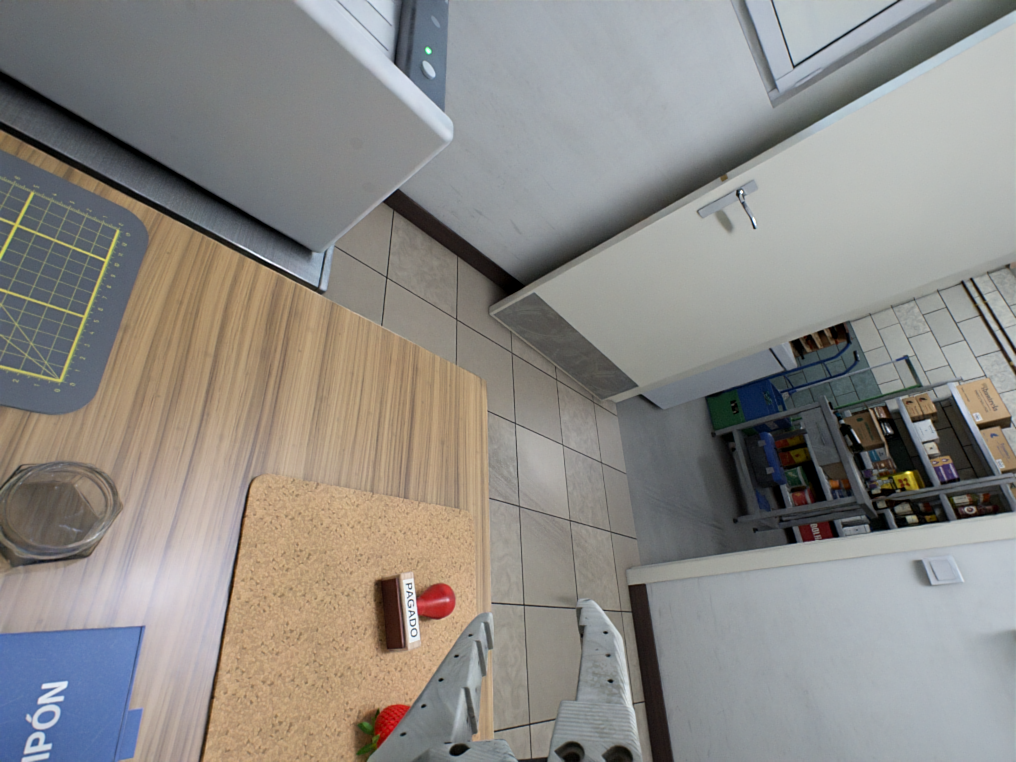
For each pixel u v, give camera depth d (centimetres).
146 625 31.8
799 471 503.9
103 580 30.9
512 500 182.8
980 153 145.8
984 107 134.9
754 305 202.3
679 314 208.2
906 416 460.1
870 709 161.3
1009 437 443.9
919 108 135.6
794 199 160.5
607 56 142.2
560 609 182.9
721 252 179.8
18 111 39.6
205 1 35.0
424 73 47.5
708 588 204.9
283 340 46.4
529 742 150.1
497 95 150.9
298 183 48.6
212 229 49.1
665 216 167.5
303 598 39.5
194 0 35.0
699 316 208.9
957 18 136.9
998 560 154.3
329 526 43.3
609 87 150.0
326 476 45.1
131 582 31.9
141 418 35.4
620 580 222.6
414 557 49.1
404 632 42.4
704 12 133.3
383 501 48.5
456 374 64.4
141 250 39.1
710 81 149.6
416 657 45.5
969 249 175.3
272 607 37.5
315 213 51.9
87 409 33.2
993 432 422.2
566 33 136.5
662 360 235.6
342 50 38.2
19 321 31.8
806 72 148.9
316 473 44.5
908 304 530.1
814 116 160.9
